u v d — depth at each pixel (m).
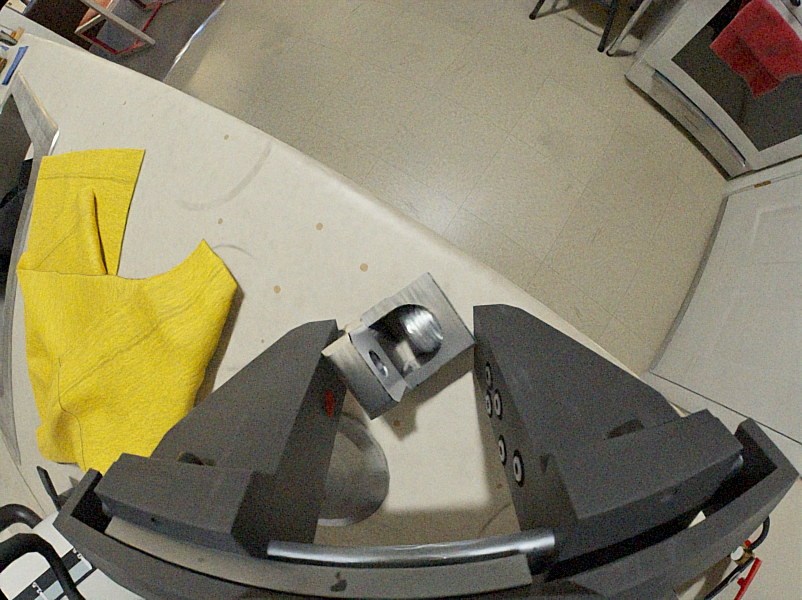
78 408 0.134
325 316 0.141
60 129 0.158
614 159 0.968
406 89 1.020
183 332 0.131
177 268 0.144
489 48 0.985
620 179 0.971
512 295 0.134
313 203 0.139
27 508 0.125
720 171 0.916
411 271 0.137
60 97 0.159
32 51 0.176
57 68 0.161
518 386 0.071
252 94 1.068
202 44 1.081
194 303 0.137
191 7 1.081
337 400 0.104
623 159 0.965
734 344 0.635
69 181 0.151
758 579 0.186
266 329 0.144
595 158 0.976
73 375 0.135
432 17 0.994
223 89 1.078
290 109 1.057
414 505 0.142
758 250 0.649
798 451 0.273
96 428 0.138
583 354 0.079
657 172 0.953
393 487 0.142
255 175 0.141
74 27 0.903
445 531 0.141
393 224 0.137
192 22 1.083
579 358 0.078
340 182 0.138
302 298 0.142
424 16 0.996
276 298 0.143
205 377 0.148
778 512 0.247
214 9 1.069
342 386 0.113
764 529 0.221
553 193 0.997
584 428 0.056
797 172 0.485
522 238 1.013
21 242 0.164
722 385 0.612
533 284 1.017
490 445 0.138
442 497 0.141
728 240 0.820
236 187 0.142
